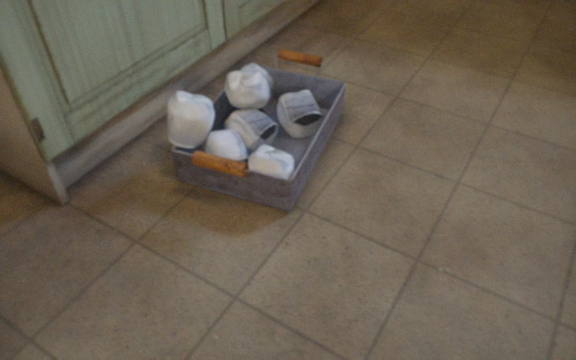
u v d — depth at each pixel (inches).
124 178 41.15
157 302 32.10
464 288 32.36
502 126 45.28
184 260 34.60
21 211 38.56
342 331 30.25
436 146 43.35
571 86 49.98
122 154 43.52
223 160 35.03
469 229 36.13
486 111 47.09
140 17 38.33
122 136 43.90
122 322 31.06
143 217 37.78
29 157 36.86
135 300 32.25
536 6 64.27
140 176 41.29
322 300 31.92
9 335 30.57
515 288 32.27
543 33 58.64
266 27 58.08
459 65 53.57
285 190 36.49
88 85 36.27
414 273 33.34
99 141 41.77
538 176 40.18
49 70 33.27
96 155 42.02
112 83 38.37
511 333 29.89
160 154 43.40
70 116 35.75
